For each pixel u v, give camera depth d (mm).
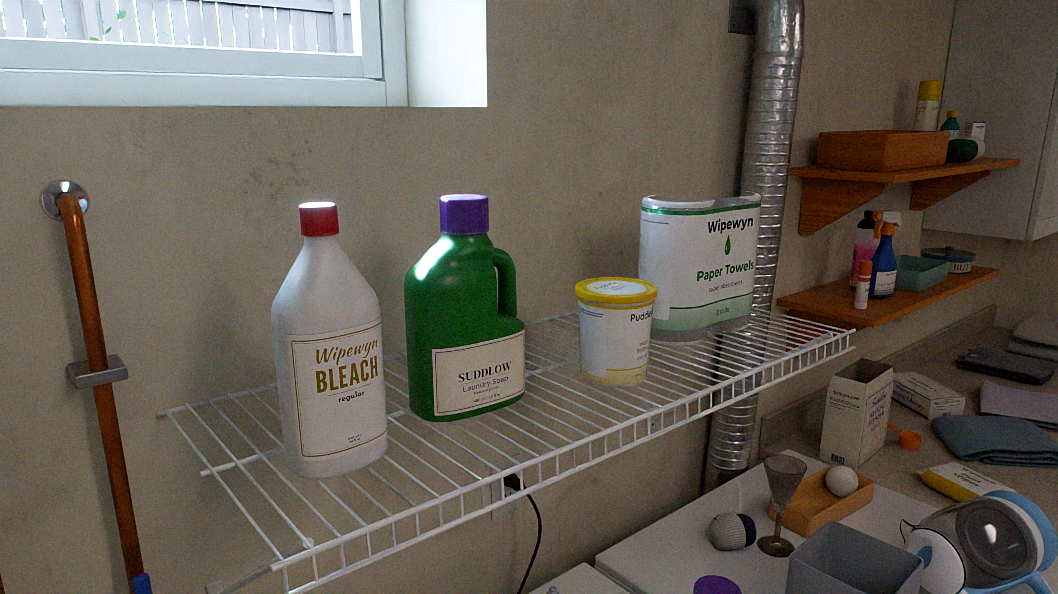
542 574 1415
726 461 1631
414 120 1017
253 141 878
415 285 782
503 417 1254
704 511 1472
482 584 1309
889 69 1919
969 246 2613
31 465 795
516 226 1182
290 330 649
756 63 1445
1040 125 1989
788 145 1465
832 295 1805
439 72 1178
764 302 1543
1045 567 1216
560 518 1414
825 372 2051
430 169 1051
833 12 1678
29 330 767
